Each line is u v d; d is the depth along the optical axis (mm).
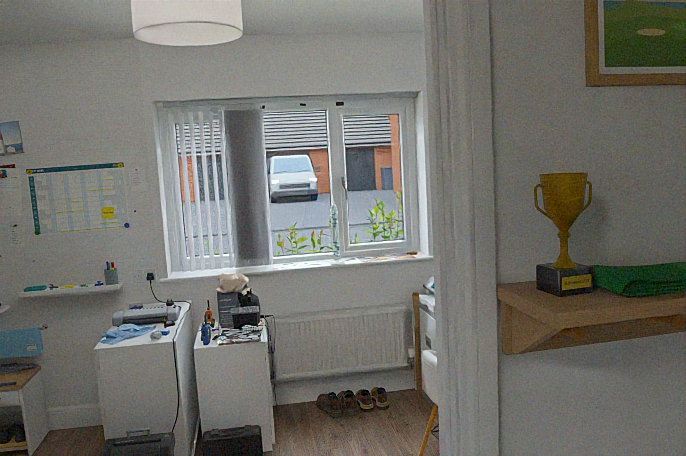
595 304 839
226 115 3772
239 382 3244
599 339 1032
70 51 3494
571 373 1050
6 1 2600
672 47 1005
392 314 3949
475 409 1009
